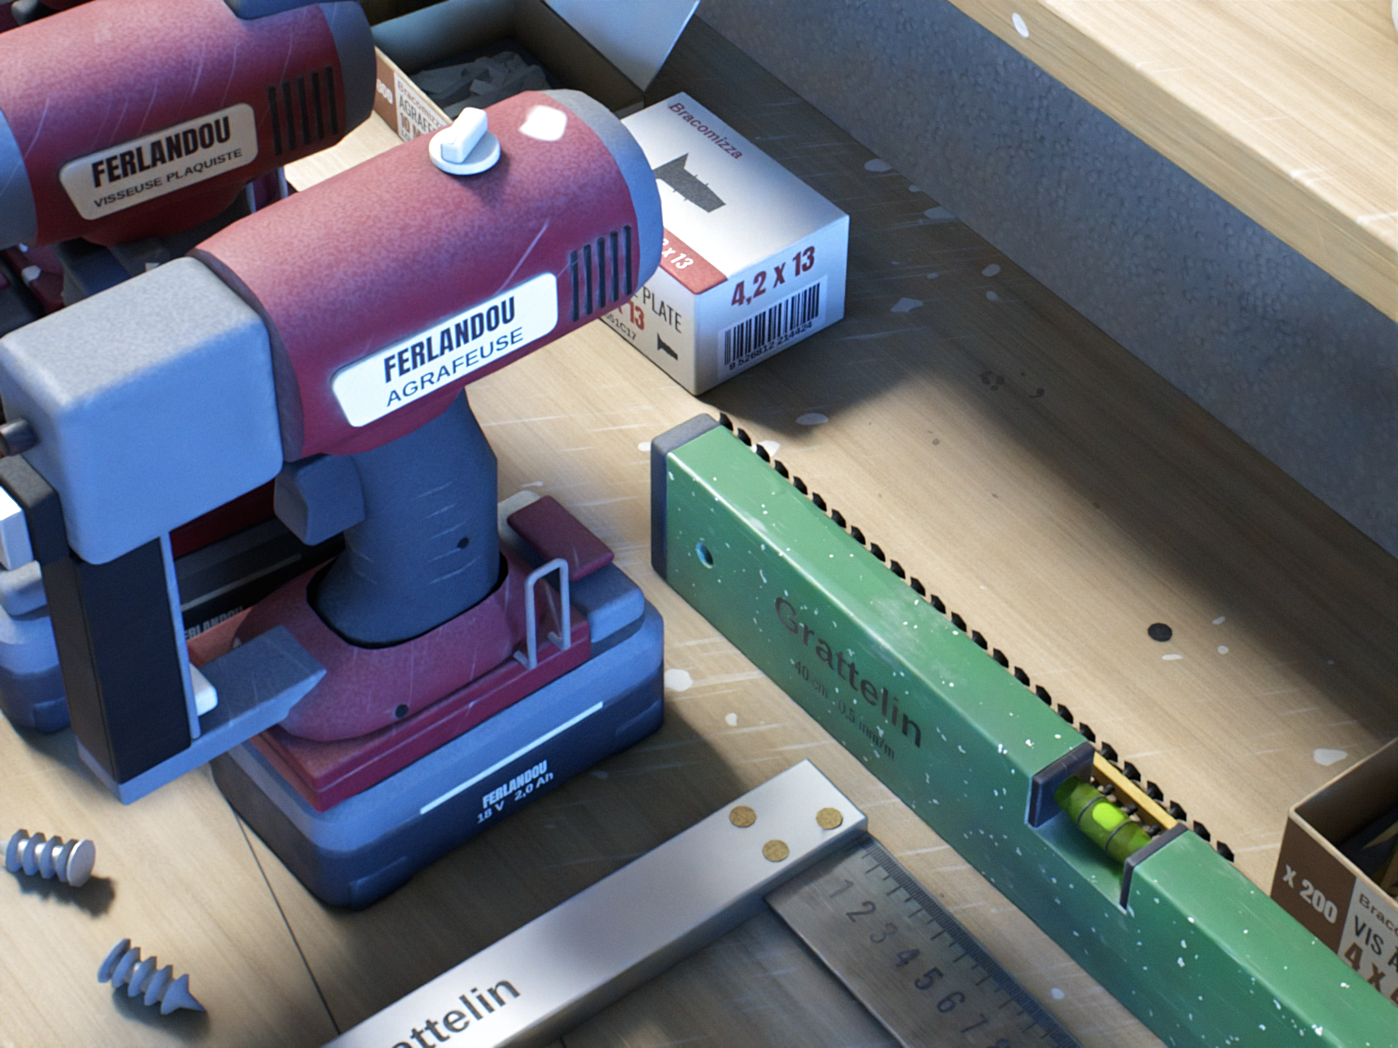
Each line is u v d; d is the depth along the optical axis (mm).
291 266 724
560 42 1140
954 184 1199
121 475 707
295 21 813
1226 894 798
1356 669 947
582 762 883
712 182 1037
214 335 709
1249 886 800
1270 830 893
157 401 702
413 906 847
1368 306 1027
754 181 1039
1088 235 1140
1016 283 1084
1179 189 1084
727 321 1011
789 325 1038
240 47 804
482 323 752
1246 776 908
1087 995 841
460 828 856
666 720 908
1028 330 1064
